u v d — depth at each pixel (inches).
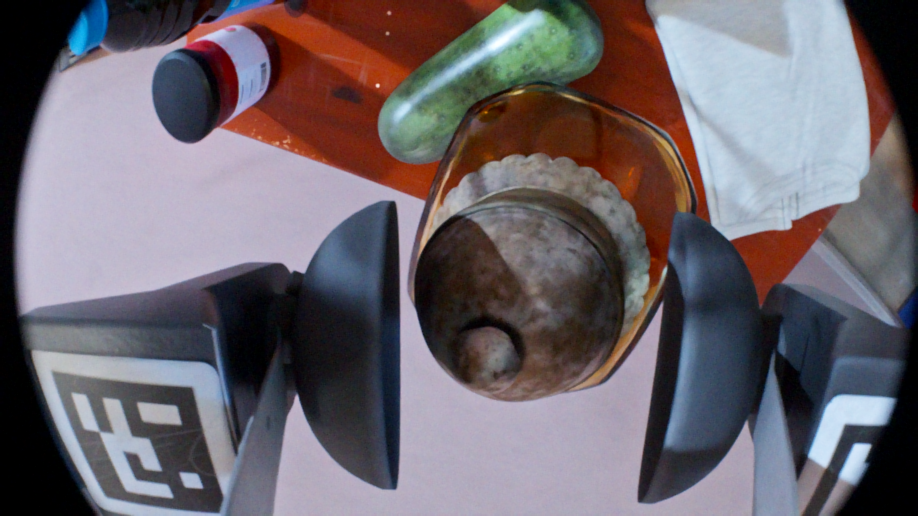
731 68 7.30
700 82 7.62
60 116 9.66
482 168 2.96
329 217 11.71
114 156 9.83
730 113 7.94
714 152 8.53
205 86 7.32
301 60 9.82
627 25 7.80
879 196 30.88
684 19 6.81
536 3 6.49
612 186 2.70
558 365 1.99
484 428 8.86
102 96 11.47
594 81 8.88
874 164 28.97
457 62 7.57
